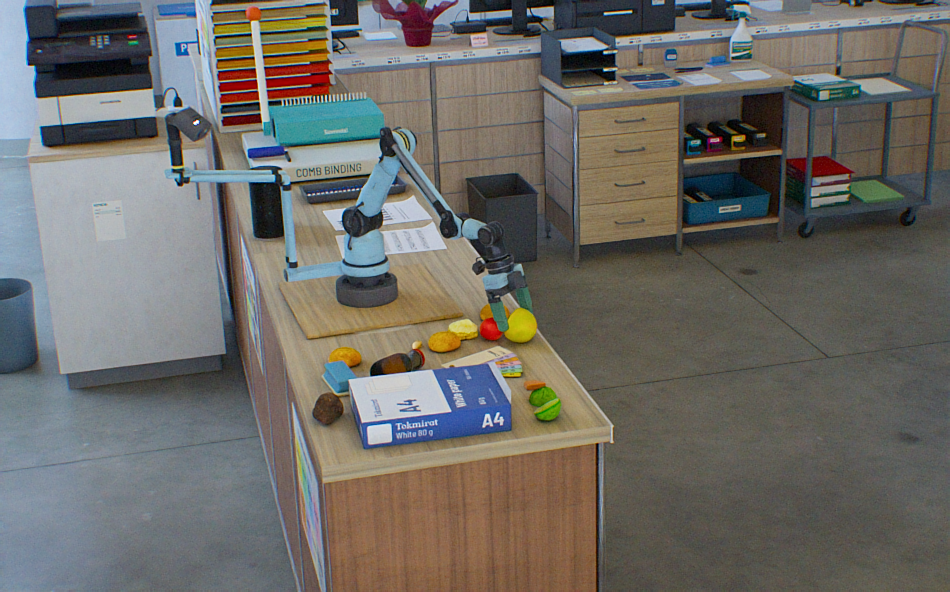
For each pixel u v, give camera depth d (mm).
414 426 2845
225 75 5332
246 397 5246
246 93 5389
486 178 6735
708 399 5096
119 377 5403
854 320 5753
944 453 4648
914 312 5812
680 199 6473
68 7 5281
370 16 9377
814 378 5236
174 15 9074
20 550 4263
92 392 5335
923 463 4588
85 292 5221
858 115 7143
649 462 4658
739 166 7006
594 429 2895
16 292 5665
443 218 3289
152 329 5331
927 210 7079
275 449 4135
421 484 2841
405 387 2969
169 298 5307
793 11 7139
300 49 5381
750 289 6123
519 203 6435
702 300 6020
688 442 4784
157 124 5385
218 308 5367
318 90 5451
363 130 4895
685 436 4827
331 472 2780
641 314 5892
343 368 3132
